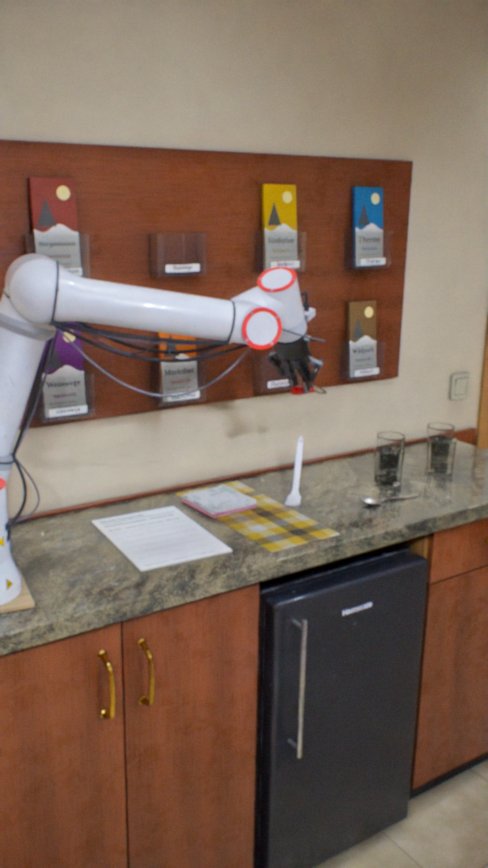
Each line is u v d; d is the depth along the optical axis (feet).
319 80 6.865
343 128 7.115
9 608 4.883
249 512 6.506
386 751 6.814
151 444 6.797
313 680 6.123
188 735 5.668
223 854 6.138
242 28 6.367
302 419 7.634
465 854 6.995
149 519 6.308
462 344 8.598
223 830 6.078
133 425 6.661
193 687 5.591
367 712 6.558
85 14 5.689
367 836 6.945
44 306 4.669
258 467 7.479
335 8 6.786
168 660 5.416
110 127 5.975
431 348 8.357
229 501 6.595
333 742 6.415
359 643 6.310
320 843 6.620
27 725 4.939
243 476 7.342
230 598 5.586
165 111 6.179
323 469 7.592
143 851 5.691
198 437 7.039
